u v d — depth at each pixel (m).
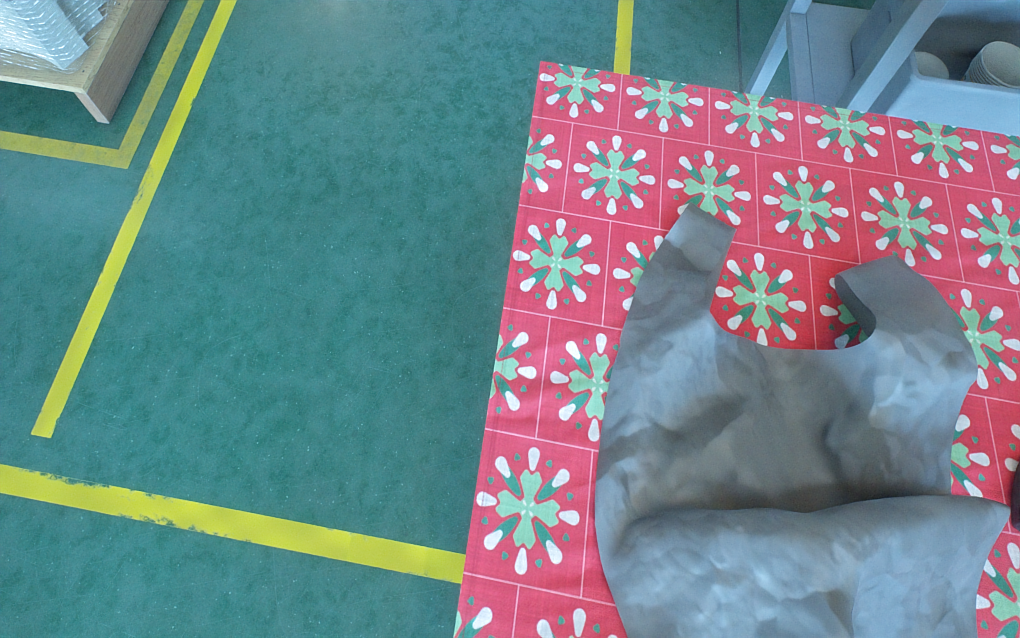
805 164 0.595
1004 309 0.535
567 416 0.492
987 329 0.527
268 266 1.462
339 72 1.710
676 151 0.599
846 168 0.594
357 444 1.295
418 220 1.519
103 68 1.581
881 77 1.010
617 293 0.537
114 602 1.169
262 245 1.485
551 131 0.607
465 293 1.440
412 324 1.407
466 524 1.234
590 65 1.732
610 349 0.515
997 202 0.580
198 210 1.523
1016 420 0.495
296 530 1.224
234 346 1.380
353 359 1.371
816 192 0.582
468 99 1.677
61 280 1.440
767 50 1.524
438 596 1.180
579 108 0.620
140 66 1.709
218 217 1.515
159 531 1.221
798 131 0.611
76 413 1.314
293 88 1.684
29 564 1.193
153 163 1.577
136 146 1.598
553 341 0.518
